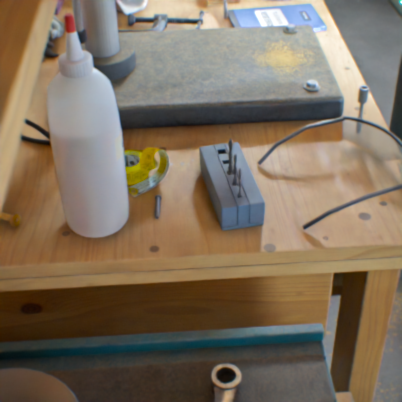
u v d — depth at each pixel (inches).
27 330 32.27
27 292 30.80
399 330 71.55
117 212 29.12
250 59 39.34
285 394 25.10
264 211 29.50
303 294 31.94
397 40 125.39
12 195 32.00
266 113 36.03
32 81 11.90
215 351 26.72
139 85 37.18
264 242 29.08
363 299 32.45
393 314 73.30
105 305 31.59
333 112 36.24
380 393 65.49
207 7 48.86
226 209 28.99
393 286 31.98
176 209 30.94
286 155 34.13
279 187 32.08
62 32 45.62
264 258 28.82
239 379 25.14
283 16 46.60
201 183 32.44
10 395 24.53
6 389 24.52
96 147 26.75
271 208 30.87
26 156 34.51
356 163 33.48
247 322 32.86
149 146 35.00
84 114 25.86
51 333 32.49
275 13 47.02
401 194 31.49
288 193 31.71
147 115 35.66
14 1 13.34
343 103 36.05
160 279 29.18
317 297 32.12
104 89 26.14
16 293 30.79
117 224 29.49
